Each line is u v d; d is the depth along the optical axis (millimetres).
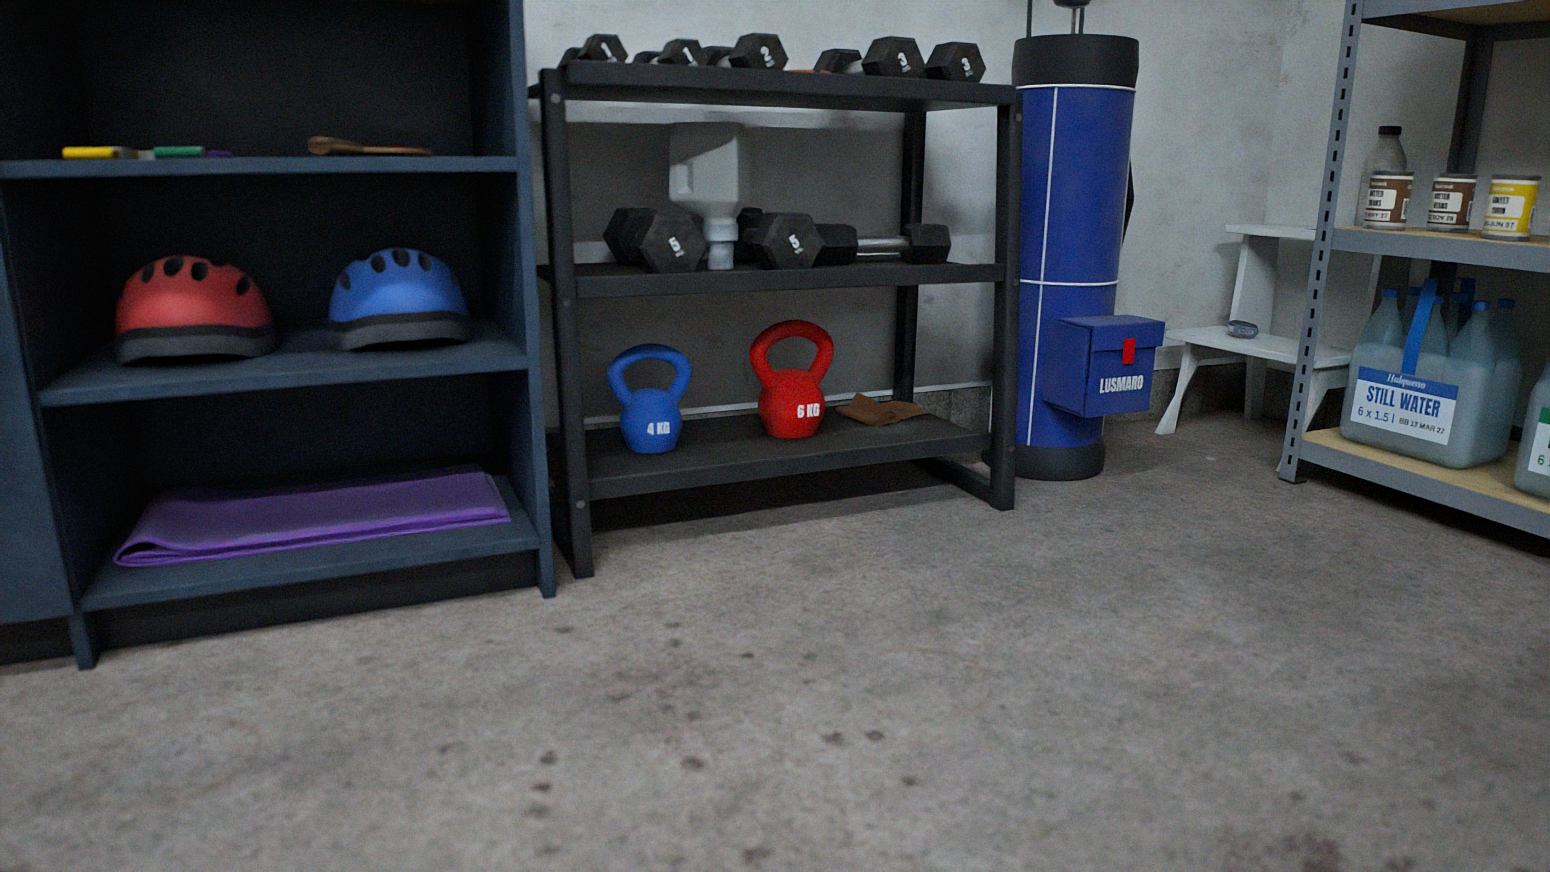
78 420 1207
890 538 1632
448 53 1554
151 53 1382
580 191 1713
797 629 1305
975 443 1749
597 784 968
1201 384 2498
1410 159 2058
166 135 1418
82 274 1287
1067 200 1799
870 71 1570
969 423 2213
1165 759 1017
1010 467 1753
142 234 1439
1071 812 931
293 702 1100
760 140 1827
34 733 1016
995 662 1222
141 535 1233
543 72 1300
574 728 1065
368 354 1285
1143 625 1324
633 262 1650
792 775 988
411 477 1568
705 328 1880
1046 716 1100
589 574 1456
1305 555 1572
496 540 1341
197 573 1211
